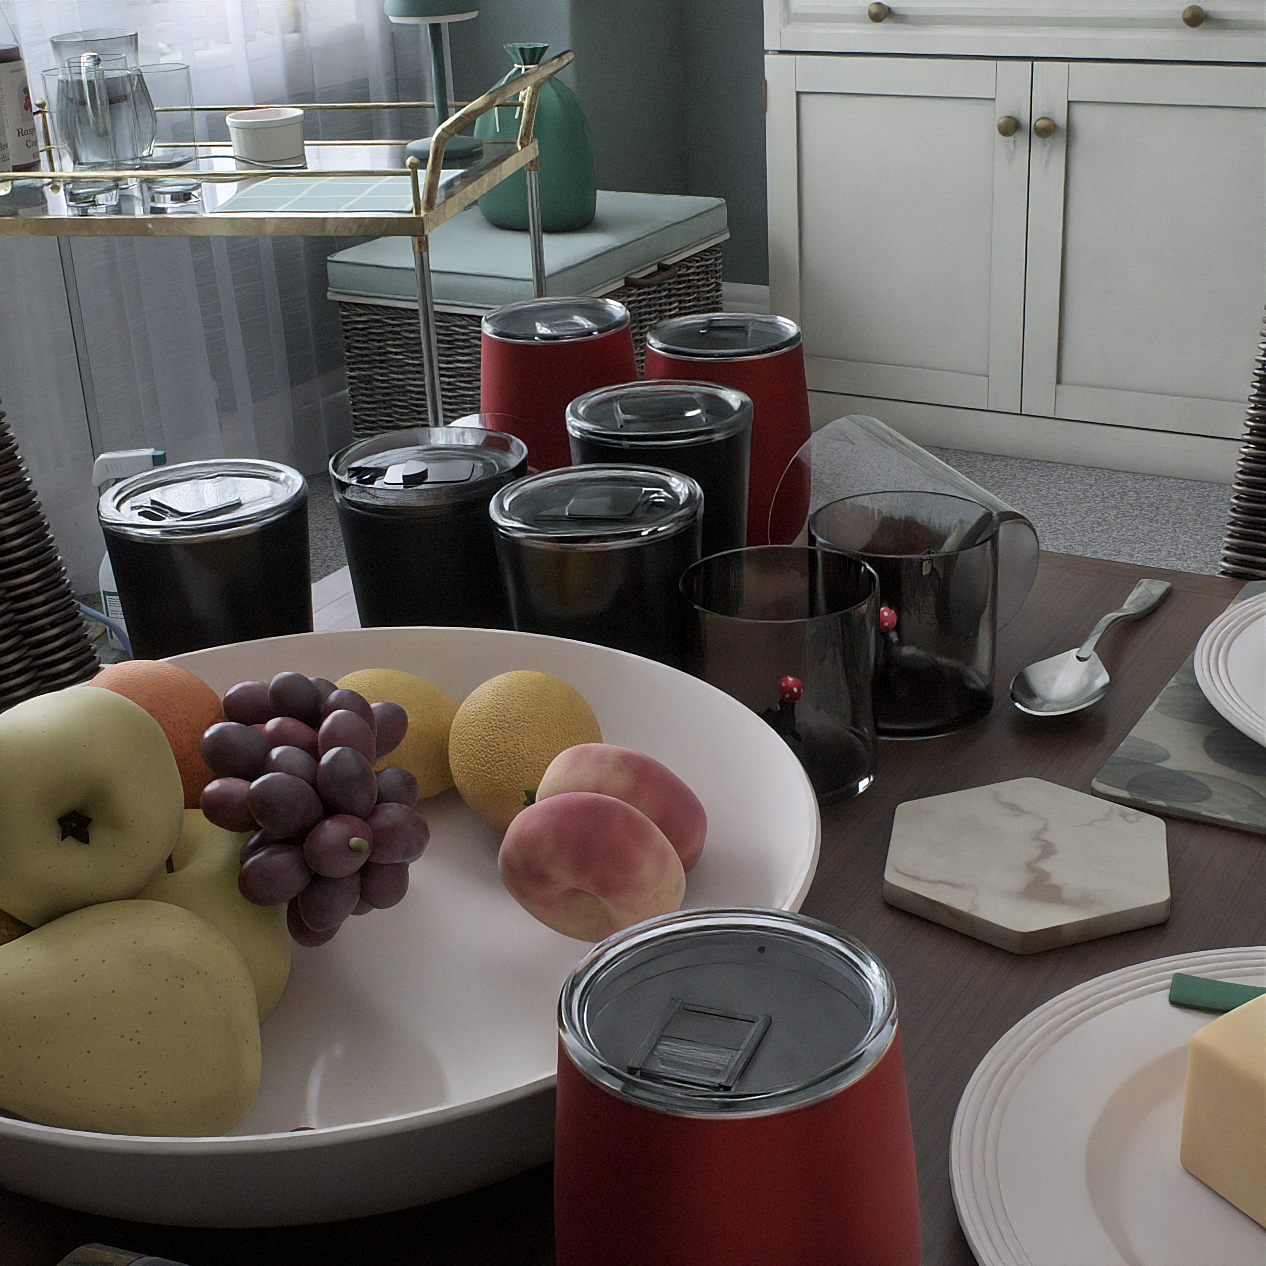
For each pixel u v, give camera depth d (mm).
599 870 625
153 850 568
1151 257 3212
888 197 3409
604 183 3835
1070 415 3377
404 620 856
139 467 2513
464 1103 501
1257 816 741
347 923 695
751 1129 423
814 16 3351
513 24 3682
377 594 857
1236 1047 528
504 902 703
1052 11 3140
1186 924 684
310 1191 508
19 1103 537
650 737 741
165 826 569
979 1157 547
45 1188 522
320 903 595
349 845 582
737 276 4136
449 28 3728
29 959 540
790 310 3580
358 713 633
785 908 579
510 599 798
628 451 879
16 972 537
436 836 744
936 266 3411
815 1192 432
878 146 3384
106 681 649
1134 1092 581
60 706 571
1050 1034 599
